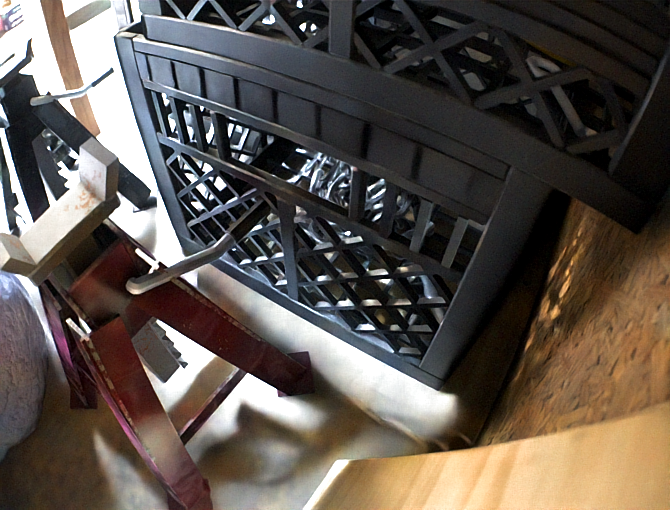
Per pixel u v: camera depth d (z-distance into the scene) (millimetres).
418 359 403
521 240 223
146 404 265
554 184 183
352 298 370
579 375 217
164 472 293
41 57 488
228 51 234
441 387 404
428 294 448
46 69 505
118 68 1300
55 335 282
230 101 265
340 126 234
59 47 465
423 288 450
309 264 495
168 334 438
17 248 177
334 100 222
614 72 128
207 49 241
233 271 464
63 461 344
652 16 100
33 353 337
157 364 331
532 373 332
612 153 372
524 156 183
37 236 191
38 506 307
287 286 418
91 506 322
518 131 176
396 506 195
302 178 562
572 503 93
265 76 234
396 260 502
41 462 338
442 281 296
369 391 414
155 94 302
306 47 206
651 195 153
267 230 364
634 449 85
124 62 291
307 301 422
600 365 192
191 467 318
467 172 211
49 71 504
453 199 231
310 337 445
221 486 353
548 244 524
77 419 373
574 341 260
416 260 285
